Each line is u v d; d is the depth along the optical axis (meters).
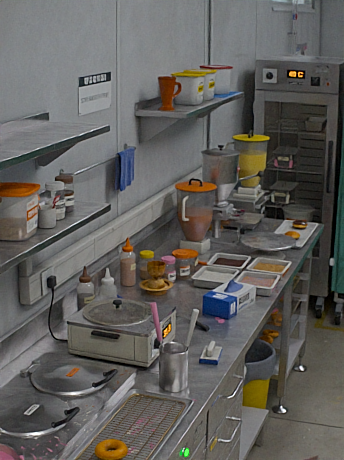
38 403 2.242
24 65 2.537
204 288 3.335
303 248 3.892
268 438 3.803
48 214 2.395
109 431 2.183
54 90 2.754
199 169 4.406
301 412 4.055
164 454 2.069
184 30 3.987
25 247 2.218
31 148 2.190
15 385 2.403
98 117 3.126
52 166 2.804
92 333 2.583
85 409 2.265
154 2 3.557
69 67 2.841
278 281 3.420
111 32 3.151
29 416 2.166
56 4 2.689
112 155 3.296
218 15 4.524
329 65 4.839
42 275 2.703
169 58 3.821
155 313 2.413
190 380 2.503
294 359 4.248
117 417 2.244
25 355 2.670
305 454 3.647
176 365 2.397
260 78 5.024
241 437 3.447
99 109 3.119
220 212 3.941
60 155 2.657
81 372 2.447
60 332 2.869
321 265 5.200
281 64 4.950
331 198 5.059
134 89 3.445
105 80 3.142
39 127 2.577
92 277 3.187
